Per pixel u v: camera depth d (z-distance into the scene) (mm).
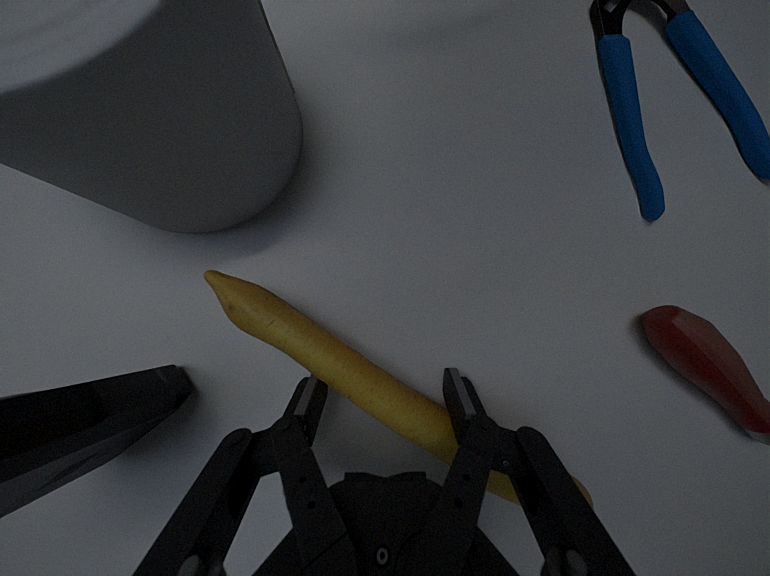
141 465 153
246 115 122
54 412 94
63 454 94
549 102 196
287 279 171
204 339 164
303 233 176
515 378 167
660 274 180
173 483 153
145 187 118
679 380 170
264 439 107
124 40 75
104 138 92
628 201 187
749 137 188
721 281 180
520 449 101
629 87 184
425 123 190
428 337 169
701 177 191
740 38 209
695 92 201
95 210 173
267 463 104
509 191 185
